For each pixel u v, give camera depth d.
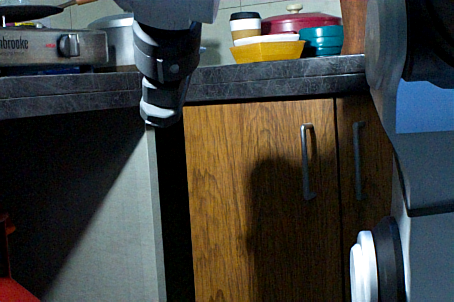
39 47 1.339
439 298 0.785
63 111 1.190
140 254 1.488
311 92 1.254
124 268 1.515
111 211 1.519
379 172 1.222
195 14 0.876
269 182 1.344
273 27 1.571
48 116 1.592
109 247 1.532
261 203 1.357
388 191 1.216
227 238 1.406
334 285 1.289
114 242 1.523
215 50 1.938
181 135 2.026
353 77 1.208
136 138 1.464
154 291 1.477
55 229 1.614
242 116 1.362
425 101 0.720
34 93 1.137
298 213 1.316
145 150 1.454
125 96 1.325
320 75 1.242
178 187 2.049
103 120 1.507
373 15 0.646
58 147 1.585
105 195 1.524
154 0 0.816
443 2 0.520
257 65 1.307
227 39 1.914
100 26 1.649
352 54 1.205
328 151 1.272
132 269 1.503
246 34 1.502
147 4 0.885
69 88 1.203
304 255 1.317
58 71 1.957
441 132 0.699
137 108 1.455
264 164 1.346
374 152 1.224
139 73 1.361
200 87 1.379
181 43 0.922
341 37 1.408
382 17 0.611
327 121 1.267
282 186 1.329
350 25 1.294
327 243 1.289
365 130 1.229
